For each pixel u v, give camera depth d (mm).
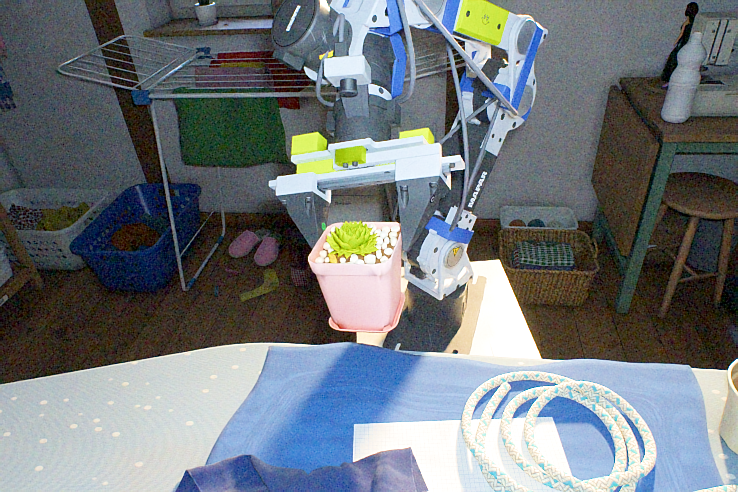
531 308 2100
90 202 2804
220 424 649
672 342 1909
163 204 2741
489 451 596
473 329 811
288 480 557
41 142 2625
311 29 454
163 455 618
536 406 626
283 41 474
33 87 2453
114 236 2328
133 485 588
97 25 2237
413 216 485
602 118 2170
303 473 560
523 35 641
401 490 551
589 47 2020
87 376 727
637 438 598
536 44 665
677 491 545
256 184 2592
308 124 2369
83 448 632
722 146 1625
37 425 663
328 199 551
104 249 2408
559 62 2067
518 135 2262
